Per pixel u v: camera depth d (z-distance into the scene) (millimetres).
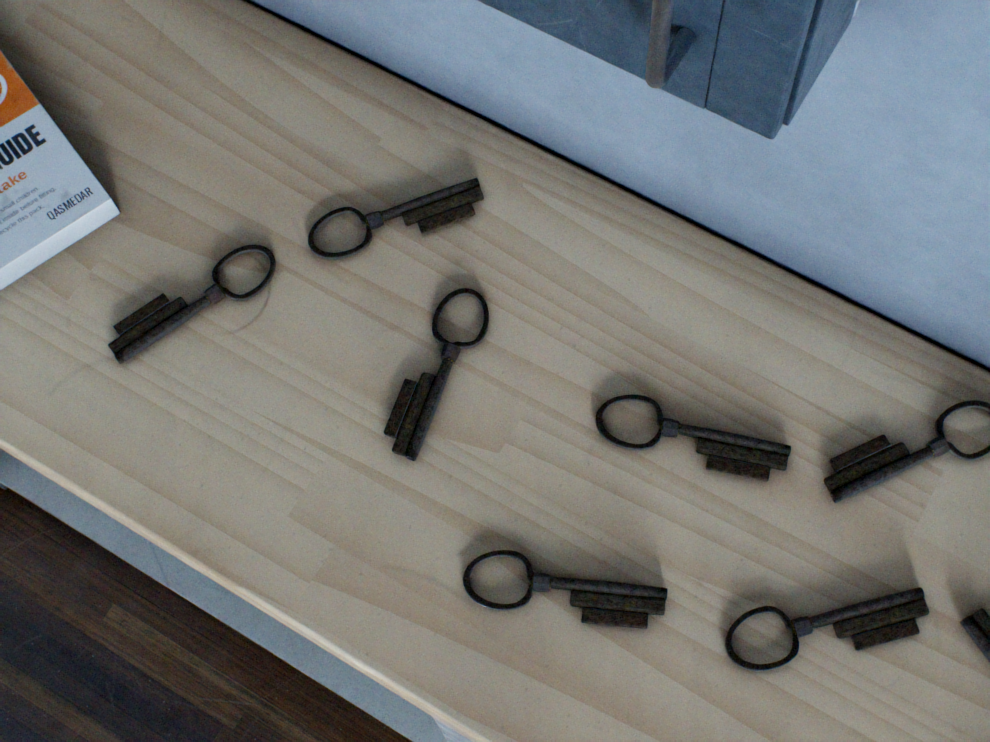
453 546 808
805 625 775
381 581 800
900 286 825
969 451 823
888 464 815
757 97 588
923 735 757
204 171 916
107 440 840
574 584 789
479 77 890
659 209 896
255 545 811
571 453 829
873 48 658
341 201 904
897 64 658
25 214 883
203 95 941
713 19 559
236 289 880
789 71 561
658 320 863
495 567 802
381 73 945
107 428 843
